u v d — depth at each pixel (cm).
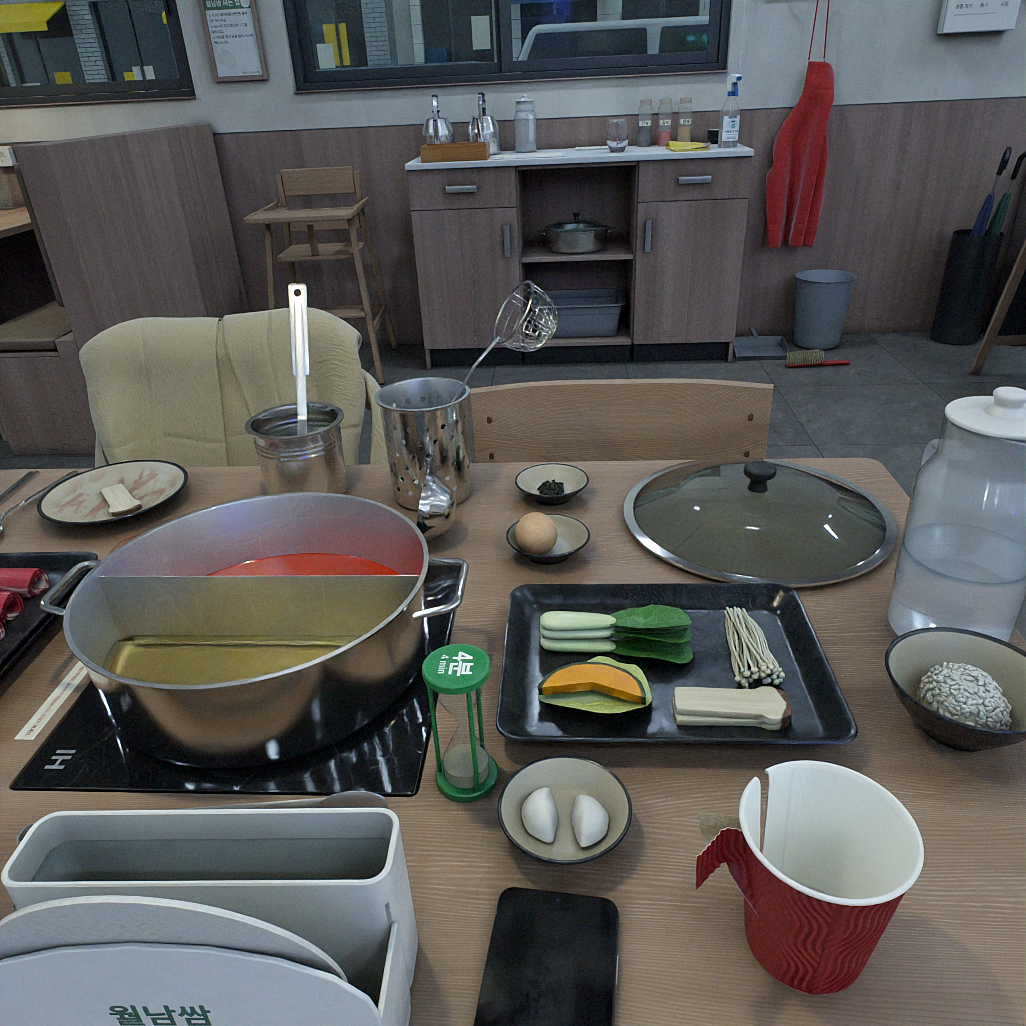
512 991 42.5
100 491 99.1
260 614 67.5
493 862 50.6
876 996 42.3
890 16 324.7
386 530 75.3
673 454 112.4
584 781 54.3
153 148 308.0
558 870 49.9
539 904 46.9
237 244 385.4
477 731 60.8
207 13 337.5
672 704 61.0
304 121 356.8
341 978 35.3
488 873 49.9
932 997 42.2
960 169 350.8
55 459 294.6
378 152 361.4
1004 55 329.0
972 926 45.5
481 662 51.7
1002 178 351.6
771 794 44.5
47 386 284.8
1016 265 298.2
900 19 325.0
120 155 285.2
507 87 345.4
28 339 278.6
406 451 88.3
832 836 45.4
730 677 63.8
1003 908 46.4
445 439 88.0
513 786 53.3
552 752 58.6
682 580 77.6
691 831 52.0
